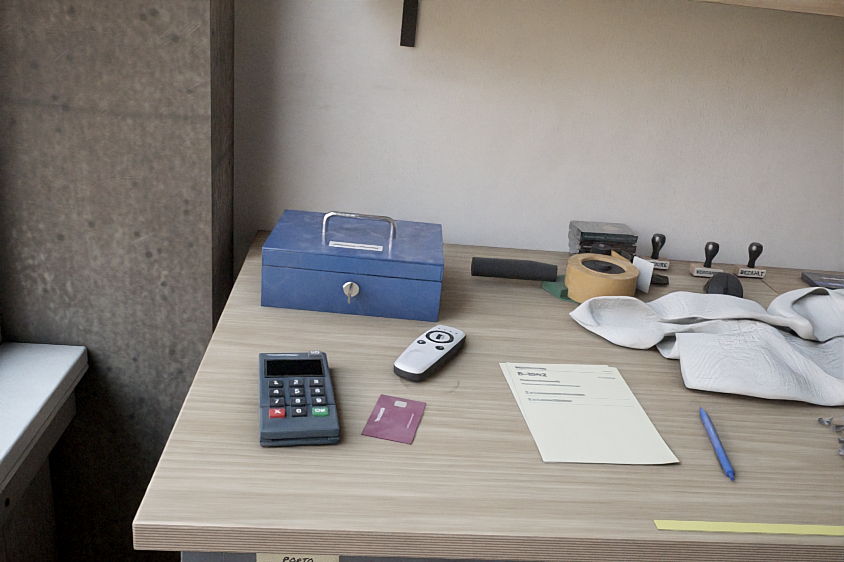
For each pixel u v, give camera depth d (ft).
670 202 4.570
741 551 2.277
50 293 3.823
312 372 2.801
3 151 3.536
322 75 4.140
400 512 2.234
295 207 4.417
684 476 2.549
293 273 3.391
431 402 2.827
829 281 4.458
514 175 4.436
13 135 3.511
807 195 4.616
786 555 2.296
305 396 2.648
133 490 4.316
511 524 2.234
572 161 4.428
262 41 4.050
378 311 3.463
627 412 2.892
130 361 4.001
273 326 3.278
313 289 3.421
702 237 4.675
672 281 4.314
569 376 3.115
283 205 4.408
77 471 4.241
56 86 3.441
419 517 2.222
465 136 4.326
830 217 4.684
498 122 4.309
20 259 3.743
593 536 2.223
